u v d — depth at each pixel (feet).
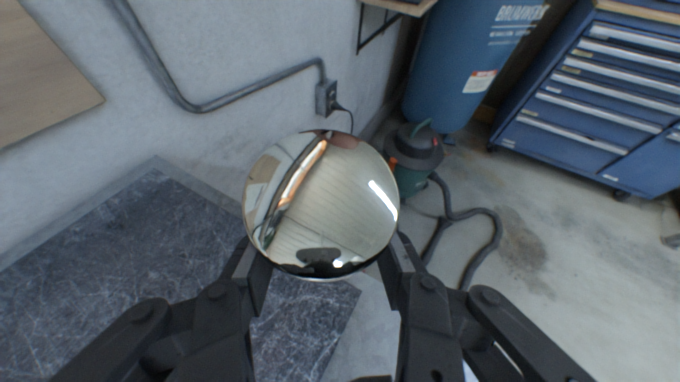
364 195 0.311
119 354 0.174
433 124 4.893
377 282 0.950
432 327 0.202
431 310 0.217
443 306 0.222
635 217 5.021
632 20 3.271
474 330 0.230
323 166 0.312
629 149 4.332
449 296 0.252
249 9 1.475
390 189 0.326
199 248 0.977
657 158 4.172
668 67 3.306
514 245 4.399
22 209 0.964
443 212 4.735
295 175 0.305
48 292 0.841
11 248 0.927
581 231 4.701
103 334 0.187
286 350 0.789
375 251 0.302
